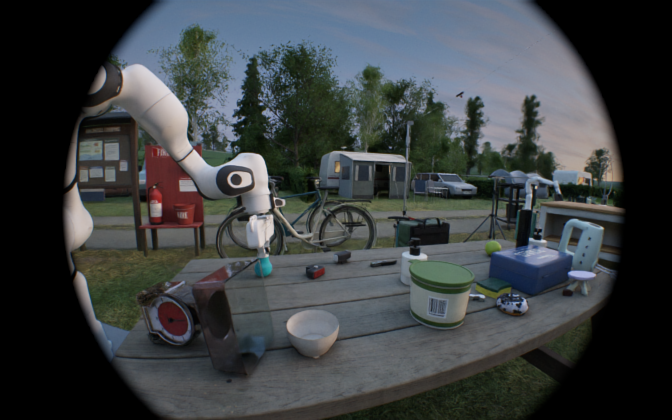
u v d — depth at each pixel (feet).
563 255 2.434
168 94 1.703
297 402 1.088
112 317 5.050
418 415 3.314
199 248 11.243
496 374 4.035
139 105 1.571
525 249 2.695
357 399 1.157
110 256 9.240
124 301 5.932
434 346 1.523
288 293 2.222
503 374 4.013
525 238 3.003
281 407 1.053
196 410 0.968
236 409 1.013
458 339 1.586
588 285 2.152
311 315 1.651
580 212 5.902
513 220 17.749
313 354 1.394
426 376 1.275
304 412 1.079
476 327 1.717
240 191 2.207
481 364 1.402
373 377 1.267
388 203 33.116
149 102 1.594
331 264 3.000
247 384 1.174
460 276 1.755
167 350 1.346
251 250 11.296
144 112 1.606
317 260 3.132
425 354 1.449
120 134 9.324
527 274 2.201
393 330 1.736
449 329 1.707
